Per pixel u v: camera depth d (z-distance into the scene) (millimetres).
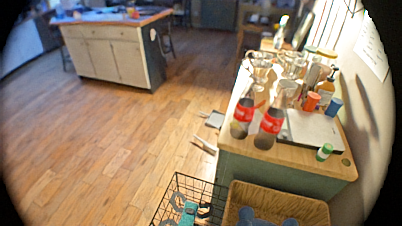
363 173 450
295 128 560
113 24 1783
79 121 1929
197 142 1712
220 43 3852
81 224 1123
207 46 3701
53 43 3619
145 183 1387
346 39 698
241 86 808
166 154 1603
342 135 573
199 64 3033
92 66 2323
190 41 3940
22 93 2397
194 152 1621
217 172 728
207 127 1868
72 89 2443
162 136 1769
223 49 3576
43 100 2246
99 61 2220
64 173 1425
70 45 2210
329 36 896
